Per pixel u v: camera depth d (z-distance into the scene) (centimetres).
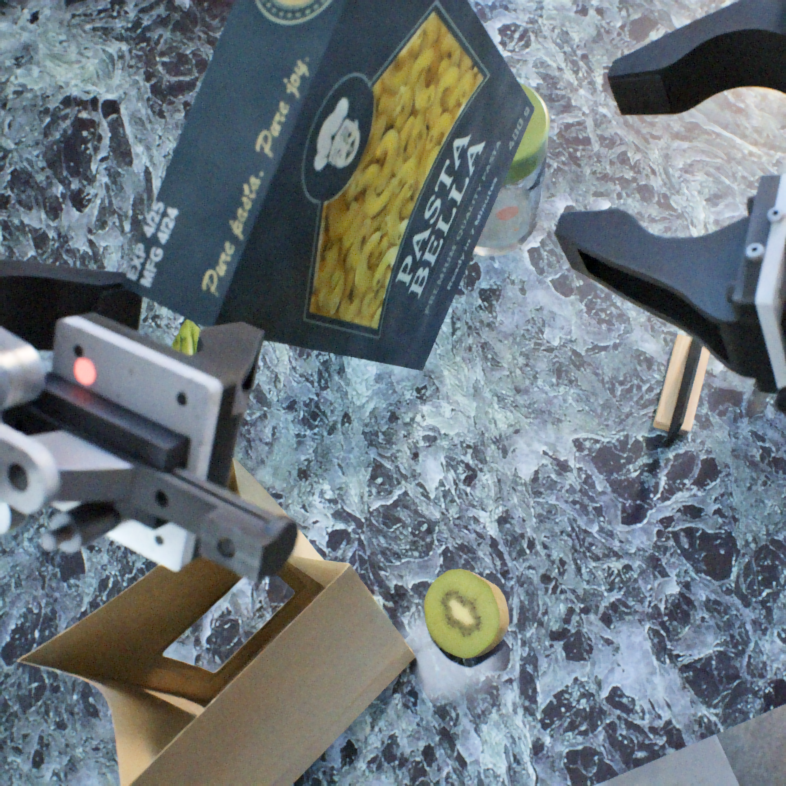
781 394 23.1
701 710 60.3
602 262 29.2
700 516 64.7
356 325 35.3
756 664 61.2
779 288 23.1
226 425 20.1
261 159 25.9
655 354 68.8
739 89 76.8
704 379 68.1
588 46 78.4
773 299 22.6
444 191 37.5
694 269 25.2
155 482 18.8
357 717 60.4
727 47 29.9
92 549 64.2
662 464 65.9
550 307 70.1
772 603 62.6
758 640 61.8
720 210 72.9
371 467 66.1
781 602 62.6
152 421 19.7
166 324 70.0
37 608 62.9
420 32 29.8
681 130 75.4
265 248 27.1
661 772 84.2
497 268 71.3
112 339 19.7
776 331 23.4
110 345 19.6
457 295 70.5
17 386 18.2
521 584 63.2
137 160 75.0
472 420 67.2
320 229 29.6
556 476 65.7
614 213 27.7
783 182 24.1
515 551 64.0
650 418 67.1
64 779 59.1
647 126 75.6
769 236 23.4
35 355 18.7
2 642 62.1
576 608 62.6
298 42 25.6
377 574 63.5
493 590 58.6
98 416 19.2
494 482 65.6
